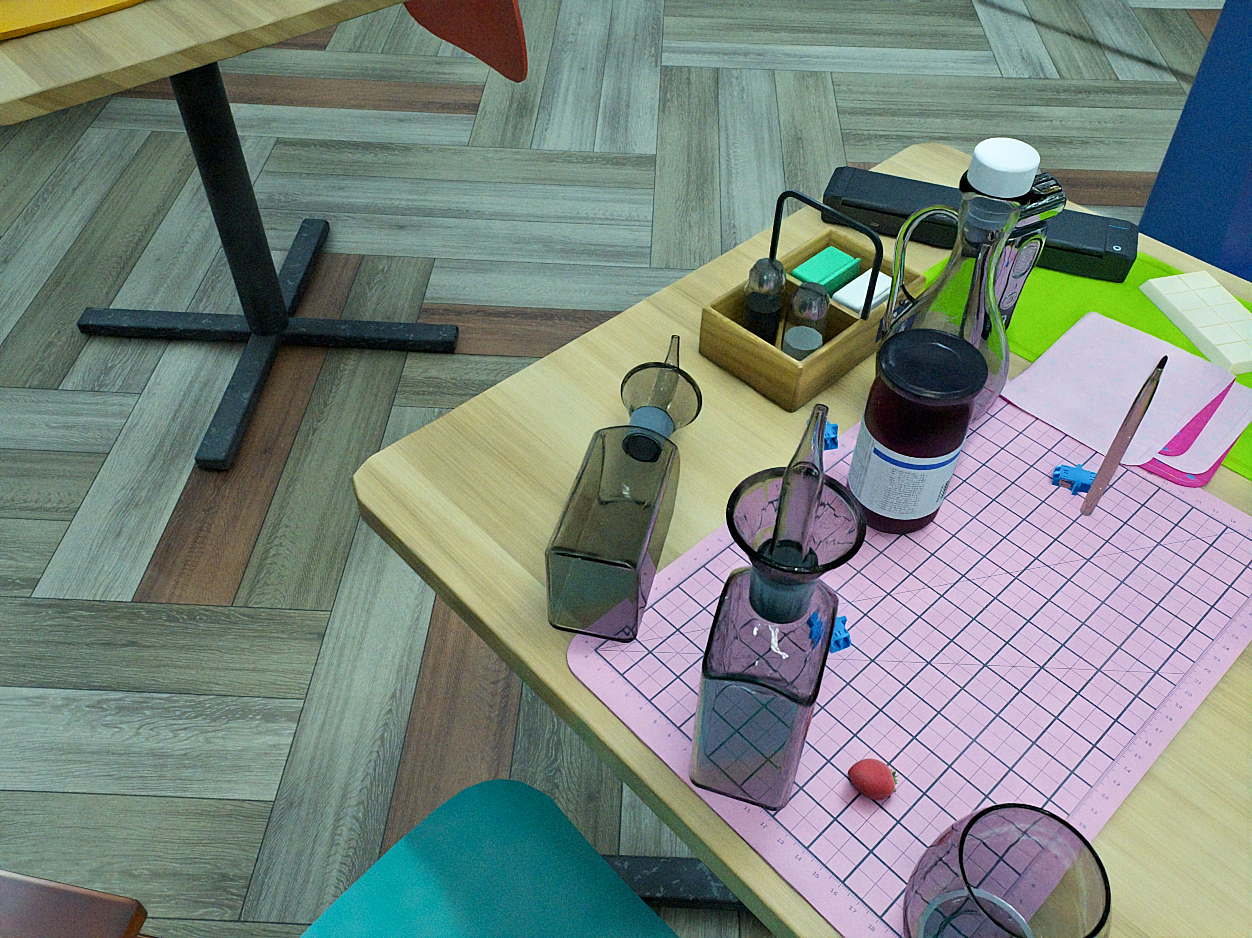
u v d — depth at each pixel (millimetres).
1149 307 945
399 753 1450
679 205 2398
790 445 819
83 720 1479
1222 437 829
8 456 1822
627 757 635
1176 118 2700
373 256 2241
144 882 1327
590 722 650
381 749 1454
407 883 857
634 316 926
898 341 685
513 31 1836
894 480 708
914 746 640
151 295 2134
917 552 744
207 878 1331
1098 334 909
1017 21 3080
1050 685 672
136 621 1593
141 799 1401
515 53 1877
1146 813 618
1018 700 664
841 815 609
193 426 1880
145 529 1716
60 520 1726
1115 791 623
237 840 1364
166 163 2474
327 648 1565
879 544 748
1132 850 602
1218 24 1798
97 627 1585
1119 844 604
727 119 2670
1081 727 652
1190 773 636
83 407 1908
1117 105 2744
